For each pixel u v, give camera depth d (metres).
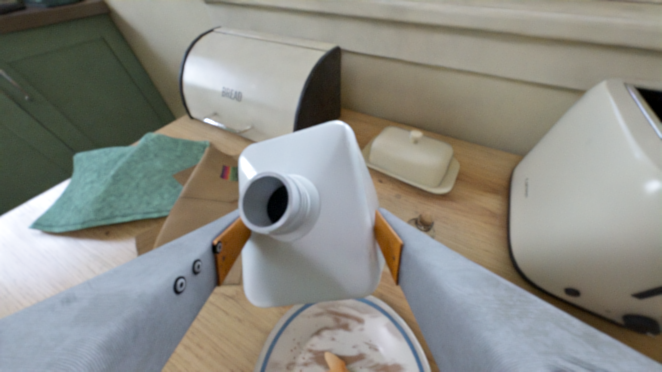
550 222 0.259
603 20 0.299
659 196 0.174
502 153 0.475
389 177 0.434
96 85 0.941
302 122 0.431
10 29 0.702
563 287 0.260
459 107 0.489
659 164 0.181
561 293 0.267
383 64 0.506
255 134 0.490
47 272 0.321
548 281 0.268
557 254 0.248
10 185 0.836
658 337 0.257
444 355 0.050
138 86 1.061
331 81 0.473
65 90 0.871
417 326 0.269
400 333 0.252
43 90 0.824
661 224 0.176
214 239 0.075
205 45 0.514
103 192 0.356
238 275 0.311
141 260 0.059
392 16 0.408
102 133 1.013
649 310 0.224
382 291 0.296
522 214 0.319
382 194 0.406
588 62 0.341
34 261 0.332
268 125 0.456
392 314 0.263
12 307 0.291
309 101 0.426
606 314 0.254
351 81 0.574
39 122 0.851
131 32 0.914
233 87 0.470
